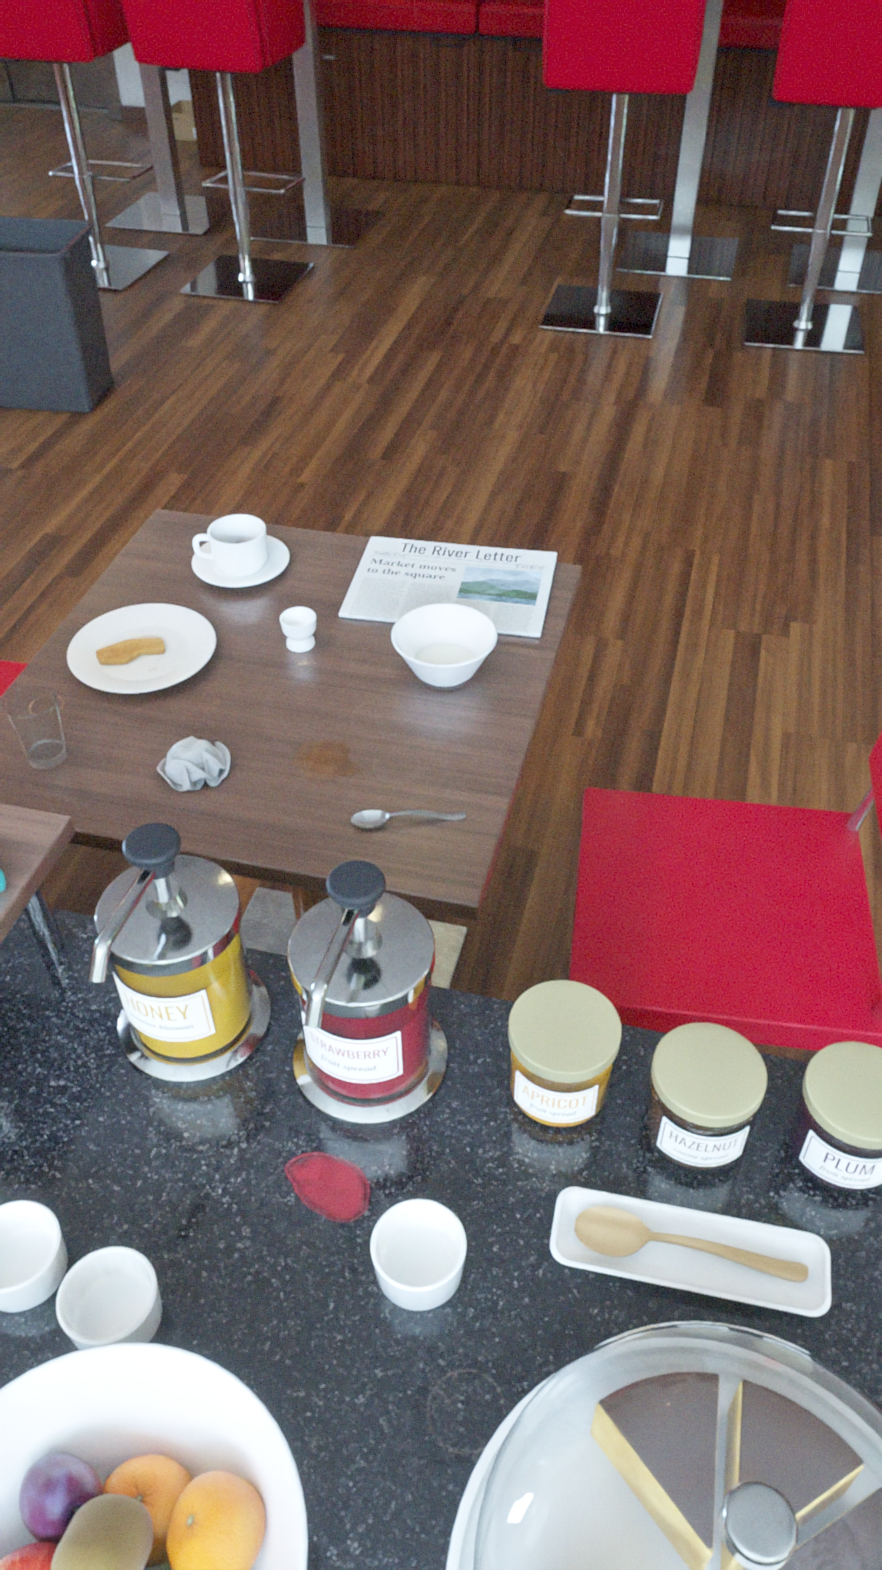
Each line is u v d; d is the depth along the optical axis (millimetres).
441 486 3441
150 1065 968
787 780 2532
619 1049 987
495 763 1480
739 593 3039
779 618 2959
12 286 3517
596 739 2632
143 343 4173
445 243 4868
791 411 3768
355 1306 834
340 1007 846
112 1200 893
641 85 3657
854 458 3545
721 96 4911
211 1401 719
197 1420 728
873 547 3191
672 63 3592
